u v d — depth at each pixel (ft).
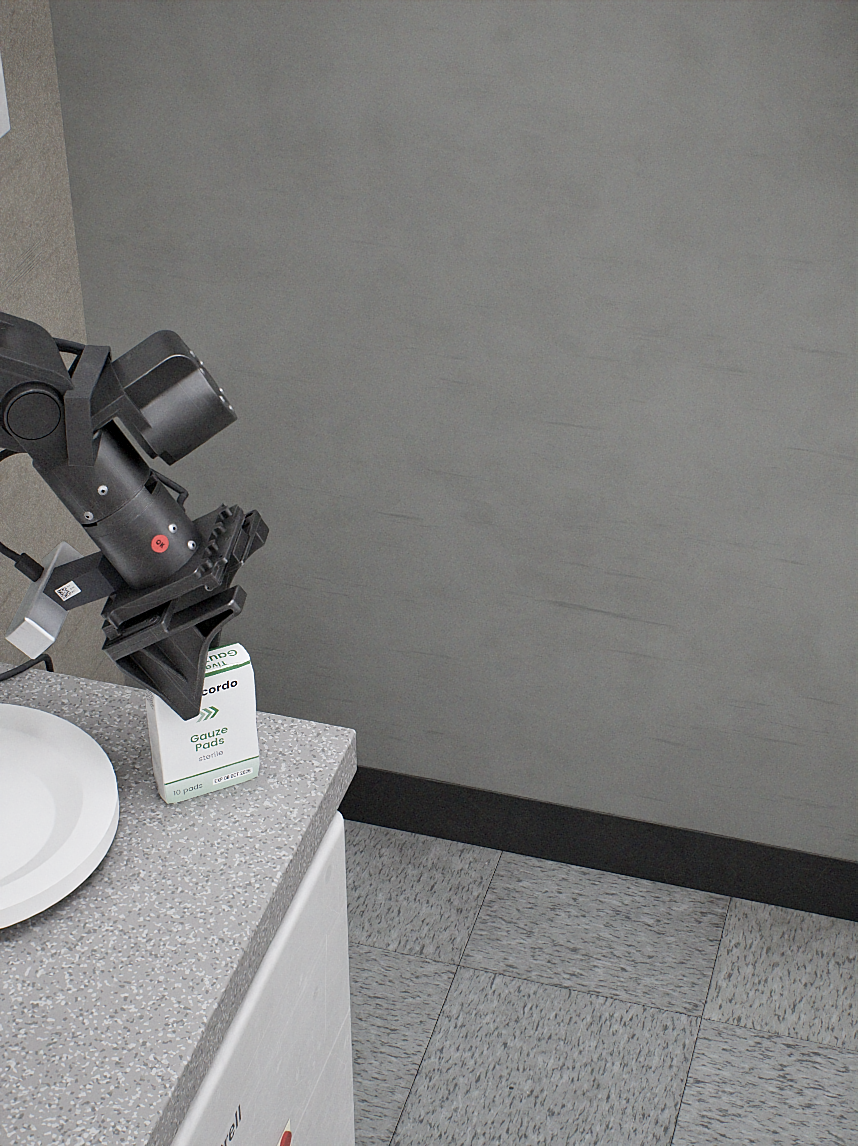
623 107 6.668
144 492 4.102
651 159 6.742
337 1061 5.119
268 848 4.423
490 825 8.643
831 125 6.497
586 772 8.335
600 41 6.564
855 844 8.134
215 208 7.339
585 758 8.294
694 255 6.892
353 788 8.756
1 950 4.171
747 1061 7.737
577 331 7.189
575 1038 7.835
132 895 4.303
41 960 4.148
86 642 8.325
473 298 7.237
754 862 8.326
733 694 7.890
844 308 6.841
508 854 8.693
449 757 8.510
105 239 7.554
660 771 8.217
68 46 7.143
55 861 4.252
